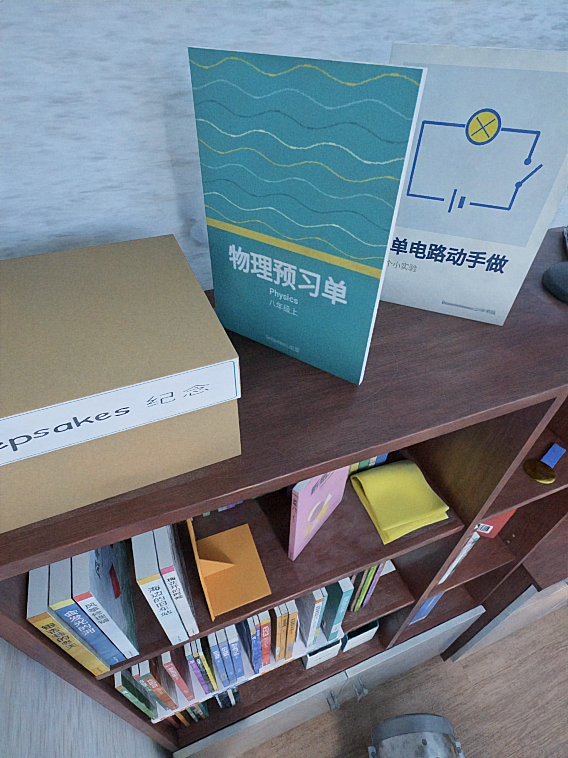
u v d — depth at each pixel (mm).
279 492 688
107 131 414
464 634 1353
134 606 558
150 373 263
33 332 292
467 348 466
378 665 1115
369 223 313
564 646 1571
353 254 336
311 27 420
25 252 458
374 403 401
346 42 439
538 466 752
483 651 1555
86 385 254
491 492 577
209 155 359
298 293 392
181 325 301
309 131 299
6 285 337
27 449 256
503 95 363
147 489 328
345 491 692
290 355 449
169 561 396
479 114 378
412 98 252
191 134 442
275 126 311
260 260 395
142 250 386
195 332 295
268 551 615
